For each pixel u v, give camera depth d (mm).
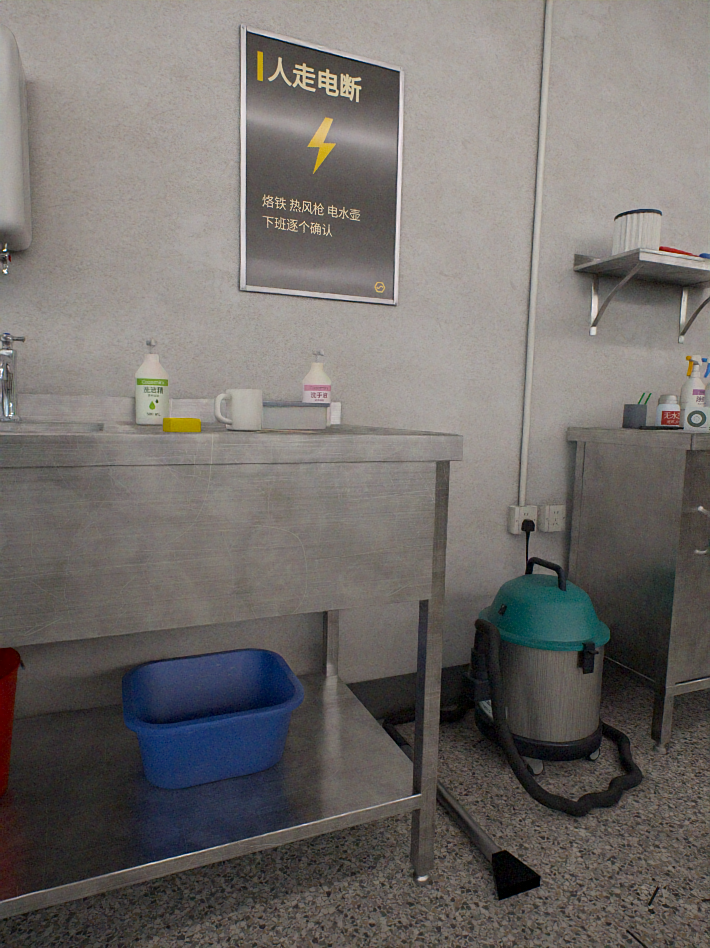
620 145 1917
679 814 1412
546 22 1748
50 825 1047
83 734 1337
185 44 1405
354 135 1580
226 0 1428
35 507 827
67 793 1133
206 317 1494
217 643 1601
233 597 949
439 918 1108
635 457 1712
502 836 1325
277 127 1502
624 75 1892
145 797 1127
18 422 1260
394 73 1602
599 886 1191
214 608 940
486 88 1714
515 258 1817
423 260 1701
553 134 1817
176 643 1559
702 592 1650
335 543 1006
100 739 1318
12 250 1321
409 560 1064
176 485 896
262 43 1466
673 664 1633
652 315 2051
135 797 1126
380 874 1209
